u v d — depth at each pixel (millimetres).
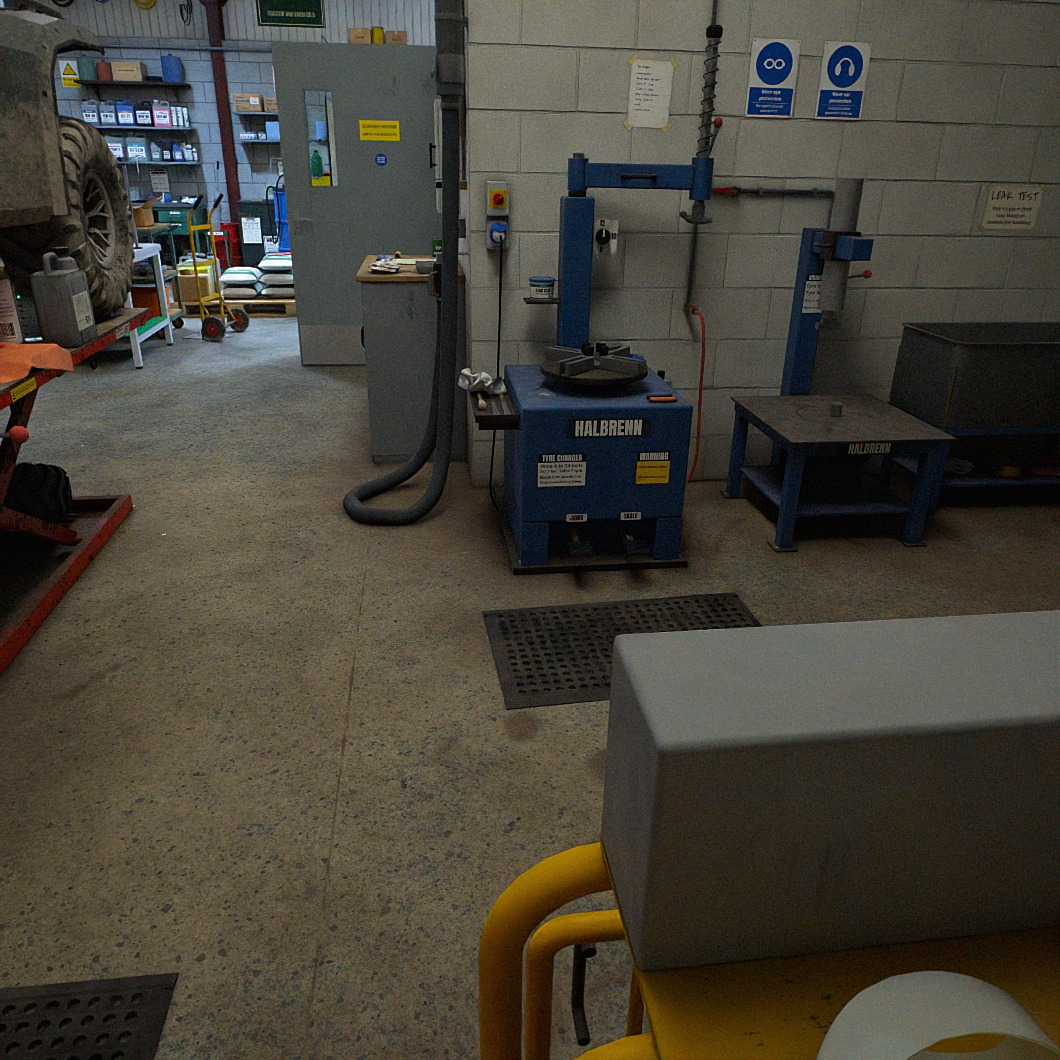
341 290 5854
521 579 2993
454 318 3348
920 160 3493
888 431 3185
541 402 2861
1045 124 3498
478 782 2006
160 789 1963
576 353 3057
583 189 3226
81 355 2568
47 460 4080
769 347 3742
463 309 3876
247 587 2901
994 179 3565
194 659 2477
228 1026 1426
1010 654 571
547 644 2569
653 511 3007
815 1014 526
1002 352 3327
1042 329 3794
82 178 2730
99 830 1839
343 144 5481
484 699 2318
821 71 3300
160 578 2951
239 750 2099
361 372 5893
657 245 3496
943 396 3415
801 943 557
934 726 497
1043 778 523
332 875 1735
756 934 547
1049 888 568
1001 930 579
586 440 2863
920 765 505
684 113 3302
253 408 4994
